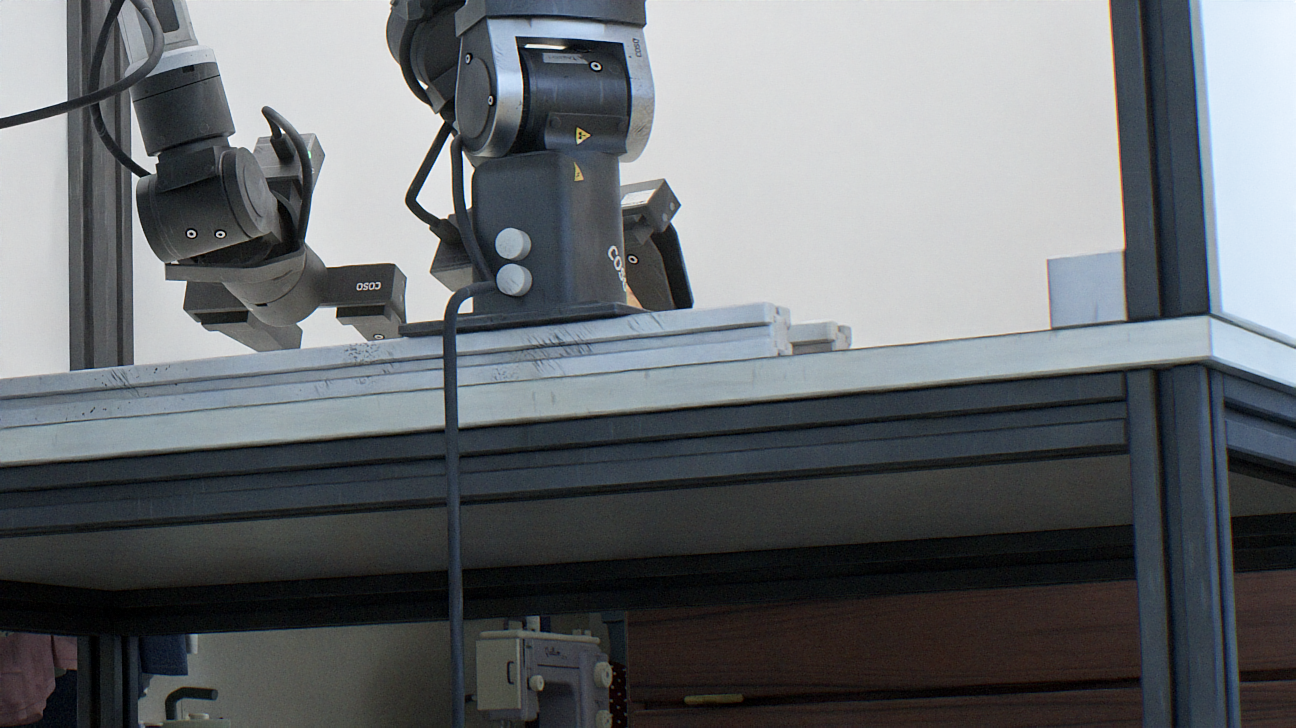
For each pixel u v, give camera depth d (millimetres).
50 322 3083
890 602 2851
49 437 2063
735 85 2830
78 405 2070
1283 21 1837
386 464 1958
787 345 1855
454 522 1849
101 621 3008
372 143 3009
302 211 2348
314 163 2428
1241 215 1736
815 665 2878
